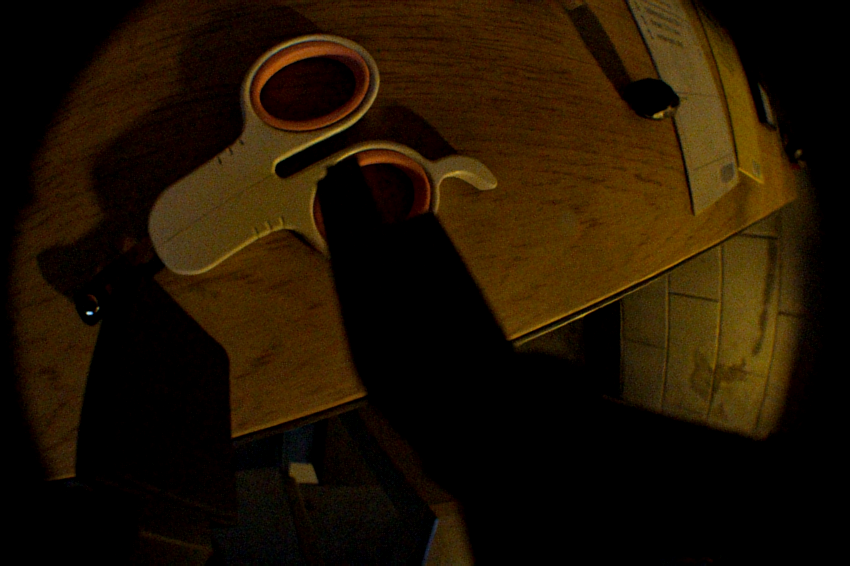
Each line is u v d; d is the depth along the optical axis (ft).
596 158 0.469
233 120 0.279
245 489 3.102
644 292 3.622
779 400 2.142
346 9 0.298
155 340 0.167
